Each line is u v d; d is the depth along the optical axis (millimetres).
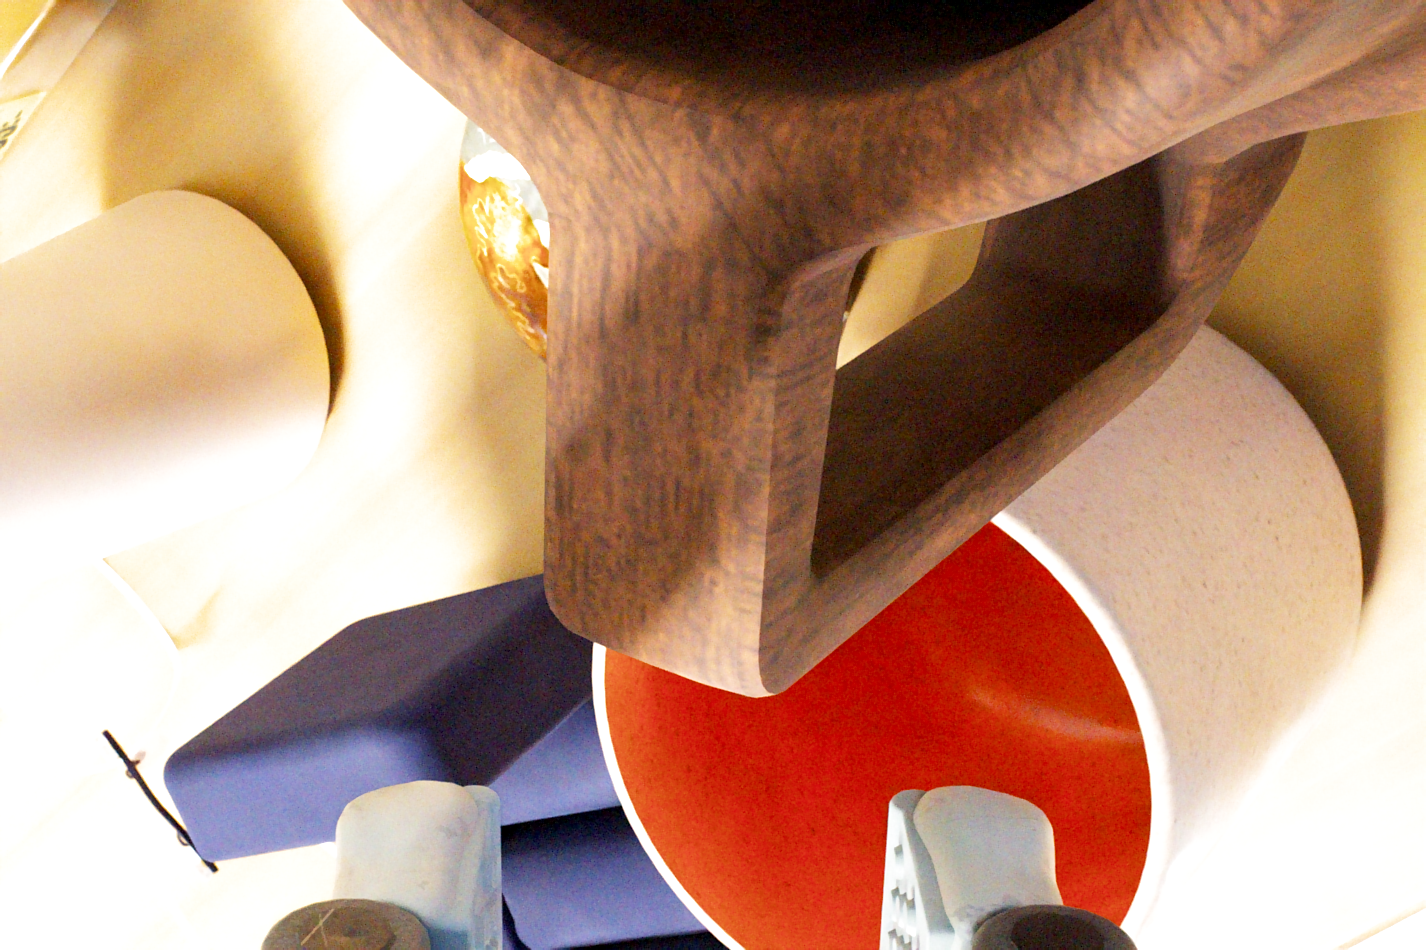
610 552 208
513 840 443
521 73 192
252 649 483
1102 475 305
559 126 192
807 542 207
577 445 205
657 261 192
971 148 174
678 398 197
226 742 384
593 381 201
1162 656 294
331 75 421
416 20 195
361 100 420
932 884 204
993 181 175
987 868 205
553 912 436
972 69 175
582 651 391
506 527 438
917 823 212
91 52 448
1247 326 352
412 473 445
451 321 427
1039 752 391
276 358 428
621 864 425
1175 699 294
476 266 397
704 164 186
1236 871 386
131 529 417
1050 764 389
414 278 428
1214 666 304
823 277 193
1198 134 255
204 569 482
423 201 421
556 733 421
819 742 372
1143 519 303
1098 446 309
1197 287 269
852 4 222
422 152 417
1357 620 347
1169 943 398
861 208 181
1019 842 209
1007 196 176
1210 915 392
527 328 396
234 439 424
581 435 204
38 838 541
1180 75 164
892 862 215
